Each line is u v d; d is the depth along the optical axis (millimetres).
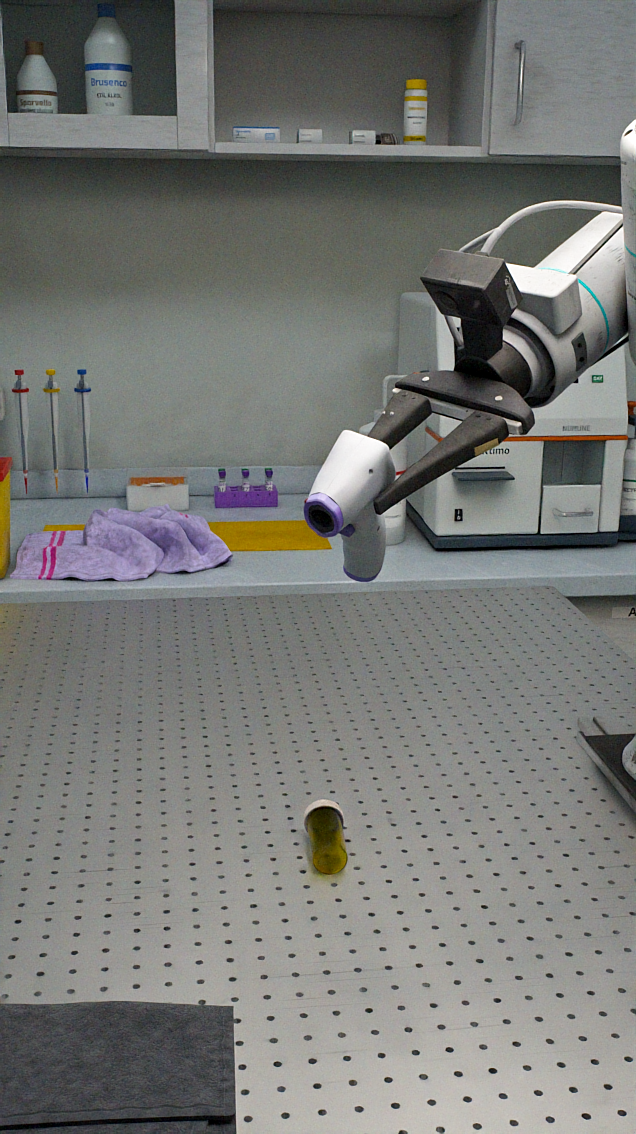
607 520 2143
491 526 2119
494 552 2132
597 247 1006
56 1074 810
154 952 970
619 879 1083
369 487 888
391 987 931
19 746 1339
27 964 953
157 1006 872
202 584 1933
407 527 2295
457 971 949
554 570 2027
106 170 2353
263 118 2352
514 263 2502
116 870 1090
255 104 2343
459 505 2101
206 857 1113
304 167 2396
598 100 2137
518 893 1059
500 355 981
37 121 2035
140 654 1626
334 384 2529
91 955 965
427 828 1169
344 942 985
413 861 1110
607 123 2151
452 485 2089
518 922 1020
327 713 1439
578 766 1304
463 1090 820
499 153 2143
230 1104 786
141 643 1662
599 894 1059
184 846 1132
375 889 1063
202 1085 801
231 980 940
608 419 2089
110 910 1027
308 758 1317
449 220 2461
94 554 1976
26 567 1984
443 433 2060
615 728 1401
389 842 1143
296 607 1819
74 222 2373
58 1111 777
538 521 2131
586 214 2491
